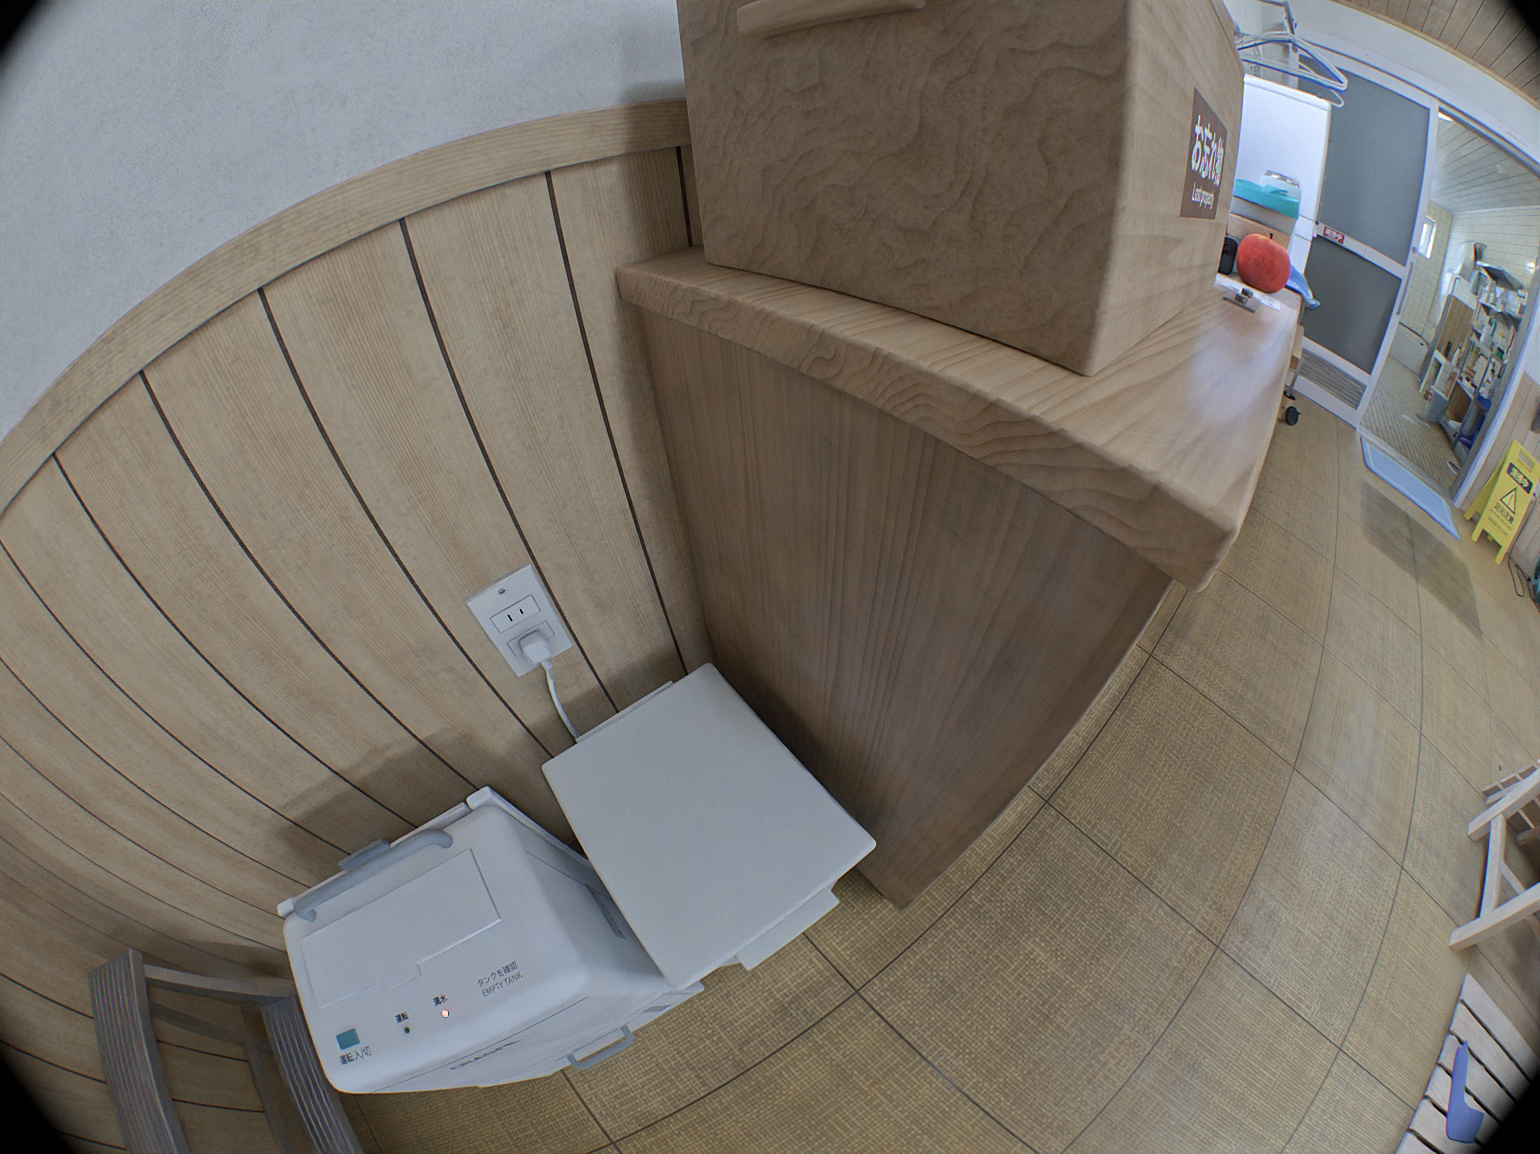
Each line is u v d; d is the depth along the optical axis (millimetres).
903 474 236
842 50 158
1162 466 130
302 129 157
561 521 448
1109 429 145
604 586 520
